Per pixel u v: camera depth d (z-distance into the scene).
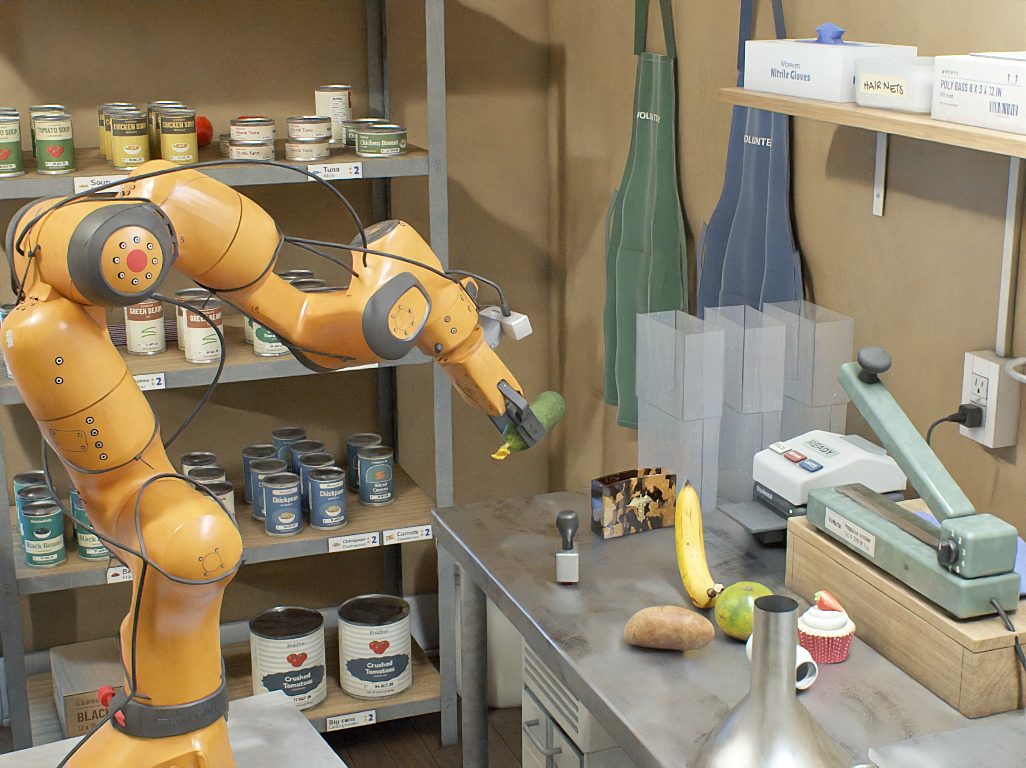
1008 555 1.699
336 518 3.198
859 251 2.412
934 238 2.225
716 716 1.700
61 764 1.681
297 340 1.922
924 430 2.296
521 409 1.994
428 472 3.710
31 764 1.901
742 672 1.803
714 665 1.821
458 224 3.581
